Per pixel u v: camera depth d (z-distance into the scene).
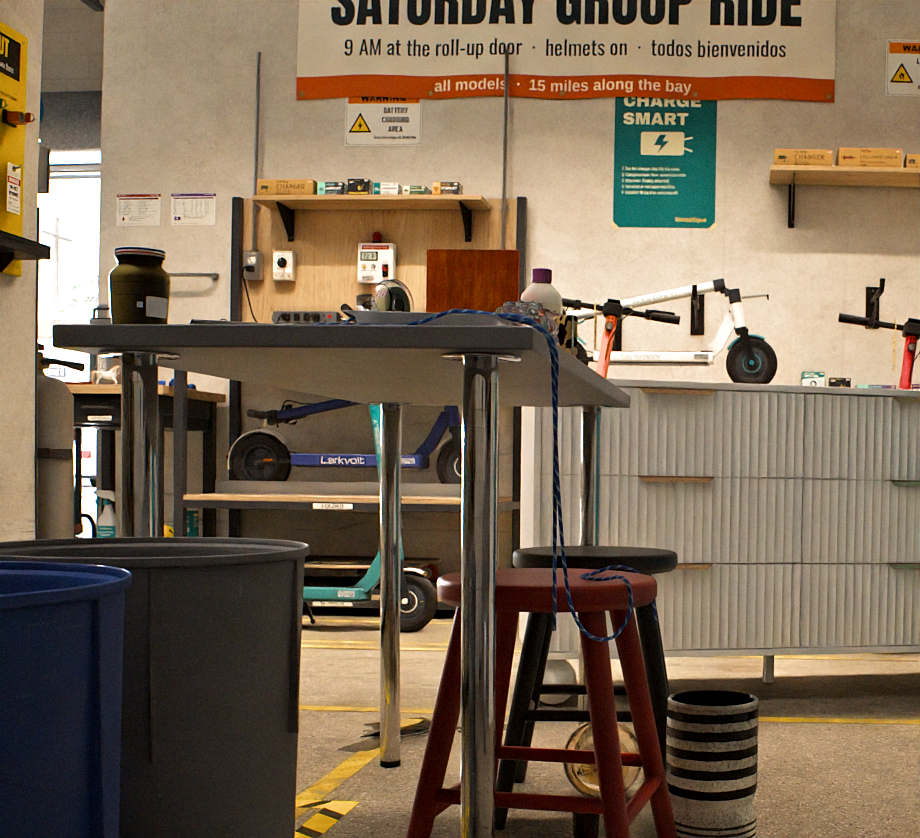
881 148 5.194
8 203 2.614
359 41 5.190
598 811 1.466
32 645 0.636
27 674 0.635
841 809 2.139
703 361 4.900
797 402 3.114
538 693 2.244
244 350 1.304
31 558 0.867
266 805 0.981
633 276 5.235
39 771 0.645
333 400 4.963
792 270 5.225
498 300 1.948
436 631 4.363
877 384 5.244
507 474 5.283
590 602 1.469
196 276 5.193
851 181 5.121
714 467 3.068
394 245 5.178
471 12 5.181
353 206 5.143
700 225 5.219
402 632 4.316
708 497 3.069
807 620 3.150
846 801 2.192
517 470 5.212
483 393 1.321
